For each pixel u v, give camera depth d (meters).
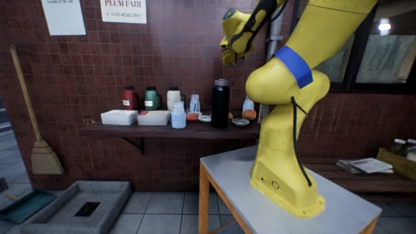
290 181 0.390
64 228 0.850
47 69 1.015
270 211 0.377
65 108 1.088
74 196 1.175
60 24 0.941
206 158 0.621
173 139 1.157
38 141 1.091
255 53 0.993
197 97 0.970
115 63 1.006
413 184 0.879
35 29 0.950
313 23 0.288
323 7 0.298
